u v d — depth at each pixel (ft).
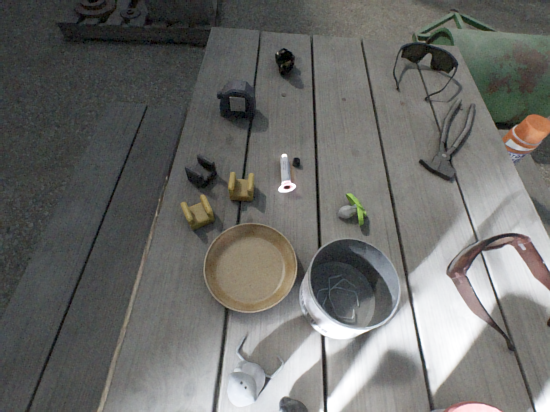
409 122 2.282
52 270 2.548
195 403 1.285
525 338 1.502
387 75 2.576
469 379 1.389
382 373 1.382
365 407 1.310
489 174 2.058
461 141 2.173
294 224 1.767
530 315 1.564
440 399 1.341
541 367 1.435
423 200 1.909
